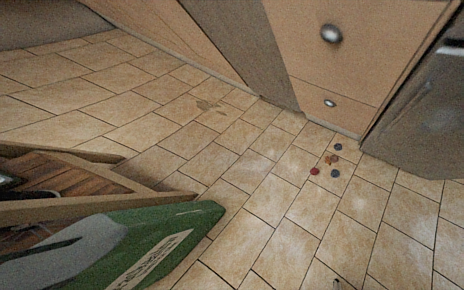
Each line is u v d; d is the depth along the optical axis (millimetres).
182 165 918
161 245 571
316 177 863
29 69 1207
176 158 937
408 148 602
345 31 370
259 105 1132
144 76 1237
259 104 1137
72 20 1335
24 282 515
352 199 802
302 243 716
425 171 723
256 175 877
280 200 808
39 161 723
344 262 682
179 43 966
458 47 271
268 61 639
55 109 1082
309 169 887
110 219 494
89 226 523
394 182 843
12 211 473
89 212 558
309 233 734
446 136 448
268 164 907
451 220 756
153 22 911
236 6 498
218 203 811
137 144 982
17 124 1032
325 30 380
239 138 998
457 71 294
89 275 464
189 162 924
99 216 520
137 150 964
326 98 649
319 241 718
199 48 890
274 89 843
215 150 959
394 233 729
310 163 905
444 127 419
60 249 516
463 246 713
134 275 564
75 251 540
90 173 707
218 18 590
